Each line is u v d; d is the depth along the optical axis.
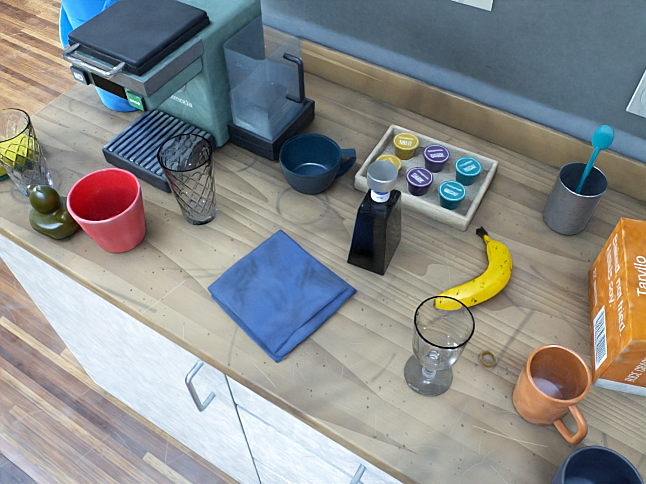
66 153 1.050
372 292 0.865
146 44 0.816
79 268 0.894
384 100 1.130
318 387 0.774
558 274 0.883
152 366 1.111
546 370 0.757
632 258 0.740
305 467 1.010
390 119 1.102
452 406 0.757
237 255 0.908
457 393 0.768
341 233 0.934
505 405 0.757
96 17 0.860
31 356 1.792
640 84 0.844
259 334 0.810
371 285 0.873
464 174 0.960
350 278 0.881
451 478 0.702
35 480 1.565
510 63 0.943
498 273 0.841
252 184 1.000
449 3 0.929
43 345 1.816
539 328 0.827
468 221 0.916
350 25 1.065
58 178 1.012
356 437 0.733
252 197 0.982
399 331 0.825
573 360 0.713
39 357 1.790
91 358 1.414
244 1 0.931
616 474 0.655
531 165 1.026
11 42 2.828
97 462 1.595
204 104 0.972
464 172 0.963
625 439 0.728
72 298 1.085
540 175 1.011
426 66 1.037
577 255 0.905
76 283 0.992
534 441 0.728
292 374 0.786
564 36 0.864
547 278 0.879
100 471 1.580
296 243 0.904
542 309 0.846
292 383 0.778
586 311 0.843
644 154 0.924
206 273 0.888
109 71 0.788
